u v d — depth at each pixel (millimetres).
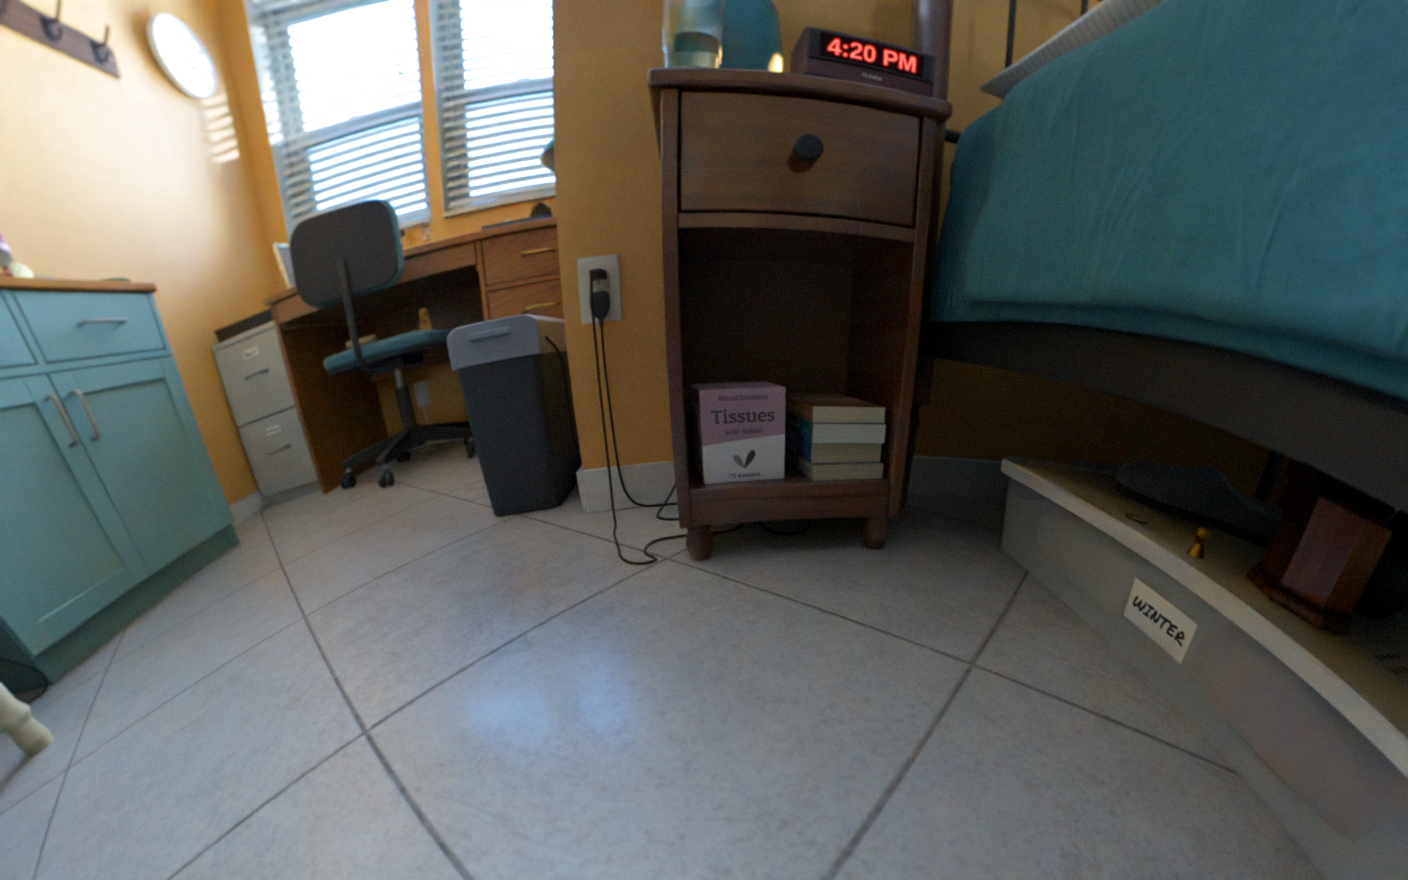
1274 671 377
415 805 330
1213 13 108
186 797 287
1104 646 551
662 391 759
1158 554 431
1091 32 225
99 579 485
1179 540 474
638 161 498
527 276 1094
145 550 600
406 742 382
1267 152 127
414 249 909
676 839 331
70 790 248
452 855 300
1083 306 323
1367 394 148
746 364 724
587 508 848
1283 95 104
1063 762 399
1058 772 390
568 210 523
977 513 912
